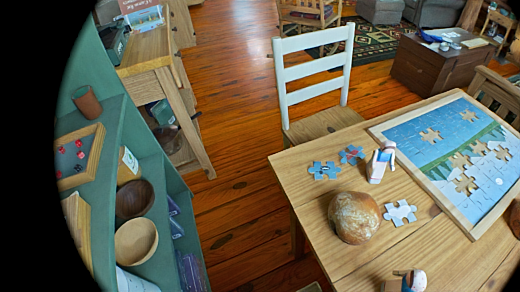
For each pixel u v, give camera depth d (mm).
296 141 939
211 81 2078
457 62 1700
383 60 2451
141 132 818
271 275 973
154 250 609
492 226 404
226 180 1322
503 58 2805
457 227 407
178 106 908
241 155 1458
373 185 474
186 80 1643
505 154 535
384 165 441
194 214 1165
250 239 1086
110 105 640
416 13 3173
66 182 409
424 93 1885
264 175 1353
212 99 1879
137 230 661
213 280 946
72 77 560
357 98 1931
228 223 1139
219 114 1743
